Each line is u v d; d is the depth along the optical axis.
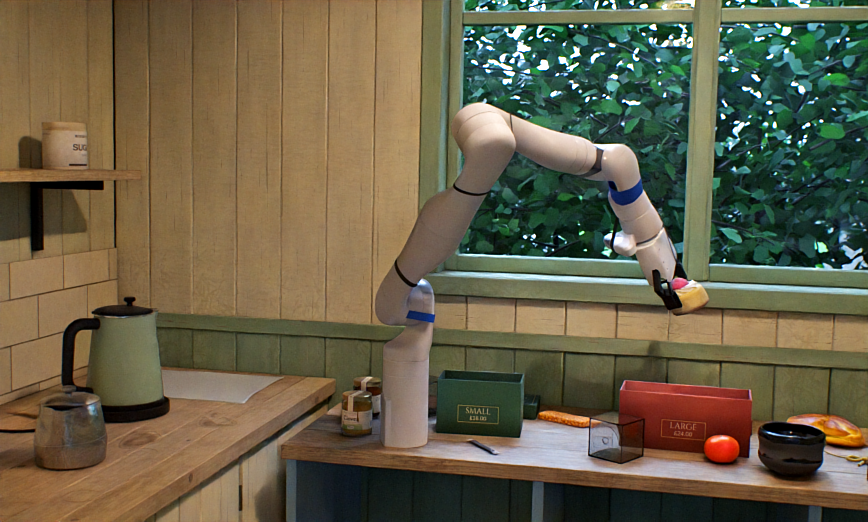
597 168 1.907
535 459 1.946
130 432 1.971
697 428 2.008
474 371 2.198
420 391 2.007
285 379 2.474
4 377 2.172
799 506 1.947
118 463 1.763
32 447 1.849
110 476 1.690
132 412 2.037
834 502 1.791
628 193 1.937
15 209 2.203
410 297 1.977
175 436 1.943
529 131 1.816
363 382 2.208
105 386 2.040
